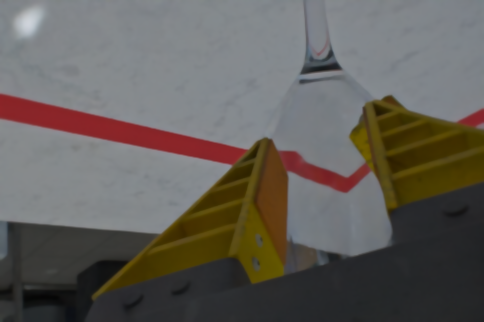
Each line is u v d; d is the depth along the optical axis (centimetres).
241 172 16.8
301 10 43.8
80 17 40.4
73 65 45.3
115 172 64.0
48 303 391.1
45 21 40.2
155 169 65.0
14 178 61.3
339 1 43.5
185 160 64.2
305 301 8.6
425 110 62.8
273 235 14.6
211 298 9.7
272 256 14.2
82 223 76.4
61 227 288.4
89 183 65.5
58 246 313.3
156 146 60.0
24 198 66.3
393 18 46.6
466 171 11.8
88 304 346.8
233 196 15.7
